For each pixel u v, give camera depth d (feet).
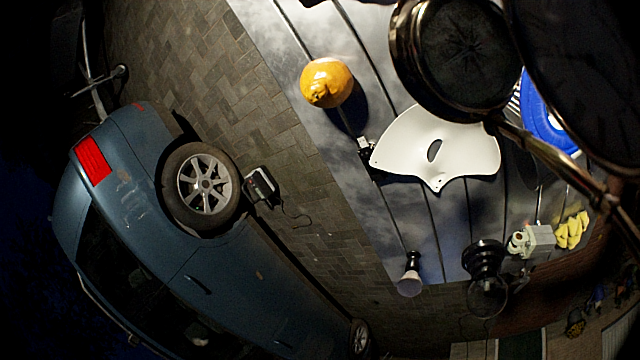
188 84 4.189
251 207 6.056
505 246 1.077
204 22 3.087
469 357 6.624
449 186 1.028
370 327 9.061
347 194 1.323
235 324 3.912
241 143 4.691
